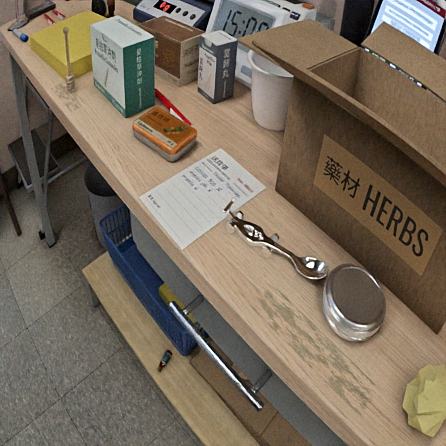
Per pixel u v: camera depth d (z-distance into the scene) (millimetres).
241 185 502
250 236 437
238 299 389
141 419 1101
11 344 1175
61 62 648
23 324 1241
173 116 557
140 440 1055
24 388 1080
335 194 426
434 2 582
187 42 623
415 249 363
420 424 274
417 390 297
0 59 1339
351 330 351
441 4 572
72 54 669
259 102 573
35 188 1309
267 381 450
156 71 687
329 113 391
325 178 429
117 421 1083
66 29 561
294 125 435
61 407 1072
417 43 514
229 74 620
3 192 1360
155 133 524
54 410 1059
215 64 588
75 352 1214
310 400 339
